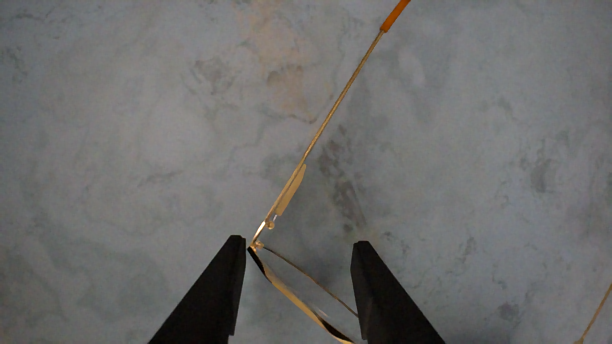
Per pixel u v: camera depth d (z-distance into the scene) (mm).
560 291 170
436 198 161
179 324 80
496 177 165
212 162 151
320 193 156
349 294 158
